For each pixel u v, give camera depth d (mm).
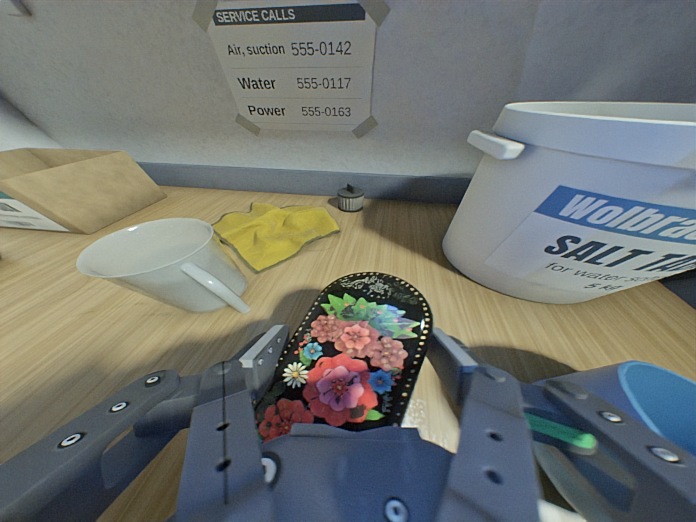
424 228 322
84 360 167
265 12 233
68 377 157
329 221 308
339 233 311
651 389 122
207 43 264
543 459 95
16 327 189
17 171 349
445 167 353
